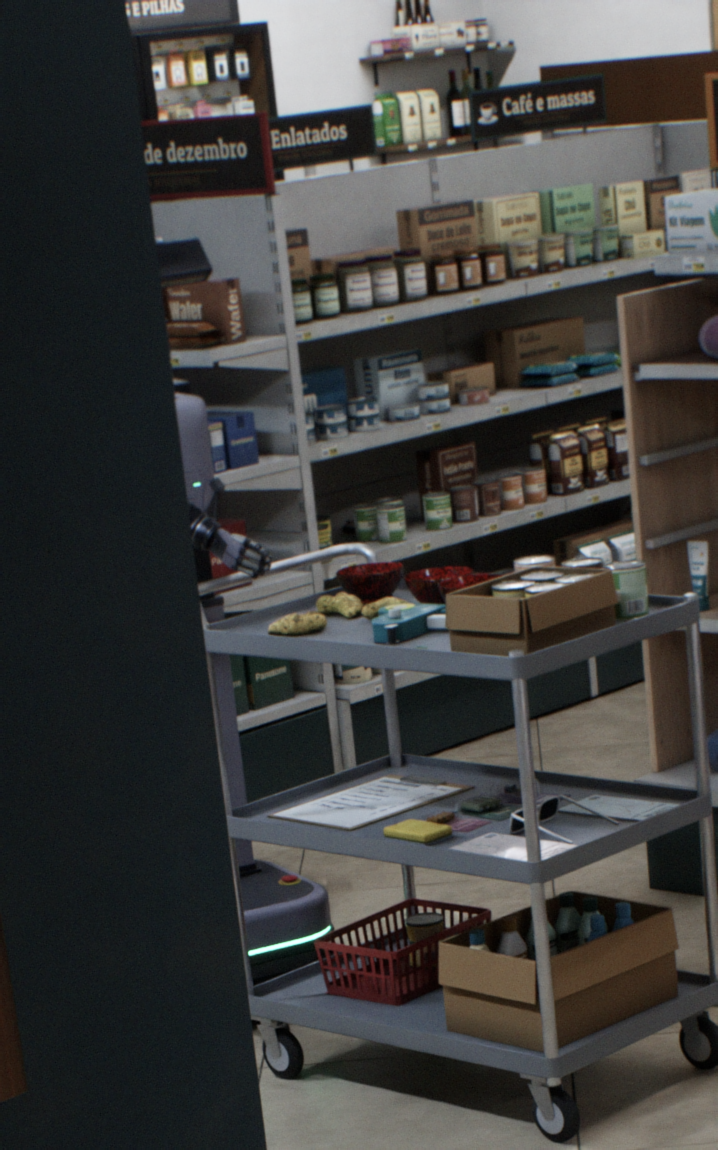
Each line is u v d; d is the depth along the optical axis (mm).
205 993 2371
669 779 6529
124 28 2157
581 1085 5496
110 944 2290
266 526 7716
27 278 2130
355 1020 5458
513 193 8569
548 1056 5140
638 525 6412
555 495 8417
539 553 8901
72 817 2242
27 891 2222
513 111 8547
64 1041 2272
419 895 6801
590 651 5027
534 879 5032
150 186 7631
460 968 5310
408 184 8259
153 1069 2344
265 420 7597
